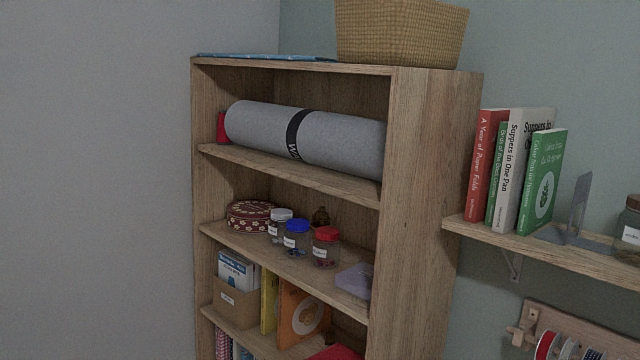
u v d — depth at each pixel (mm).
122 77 1209
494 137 885
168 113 1324
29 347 1187
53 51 1078
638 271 716
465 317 1154
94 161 1206
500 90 1009
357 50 907
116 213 1281
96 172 1217
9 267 1113
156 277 1415
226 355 1550
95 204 1233
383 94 1202
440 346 1170
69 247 1208
